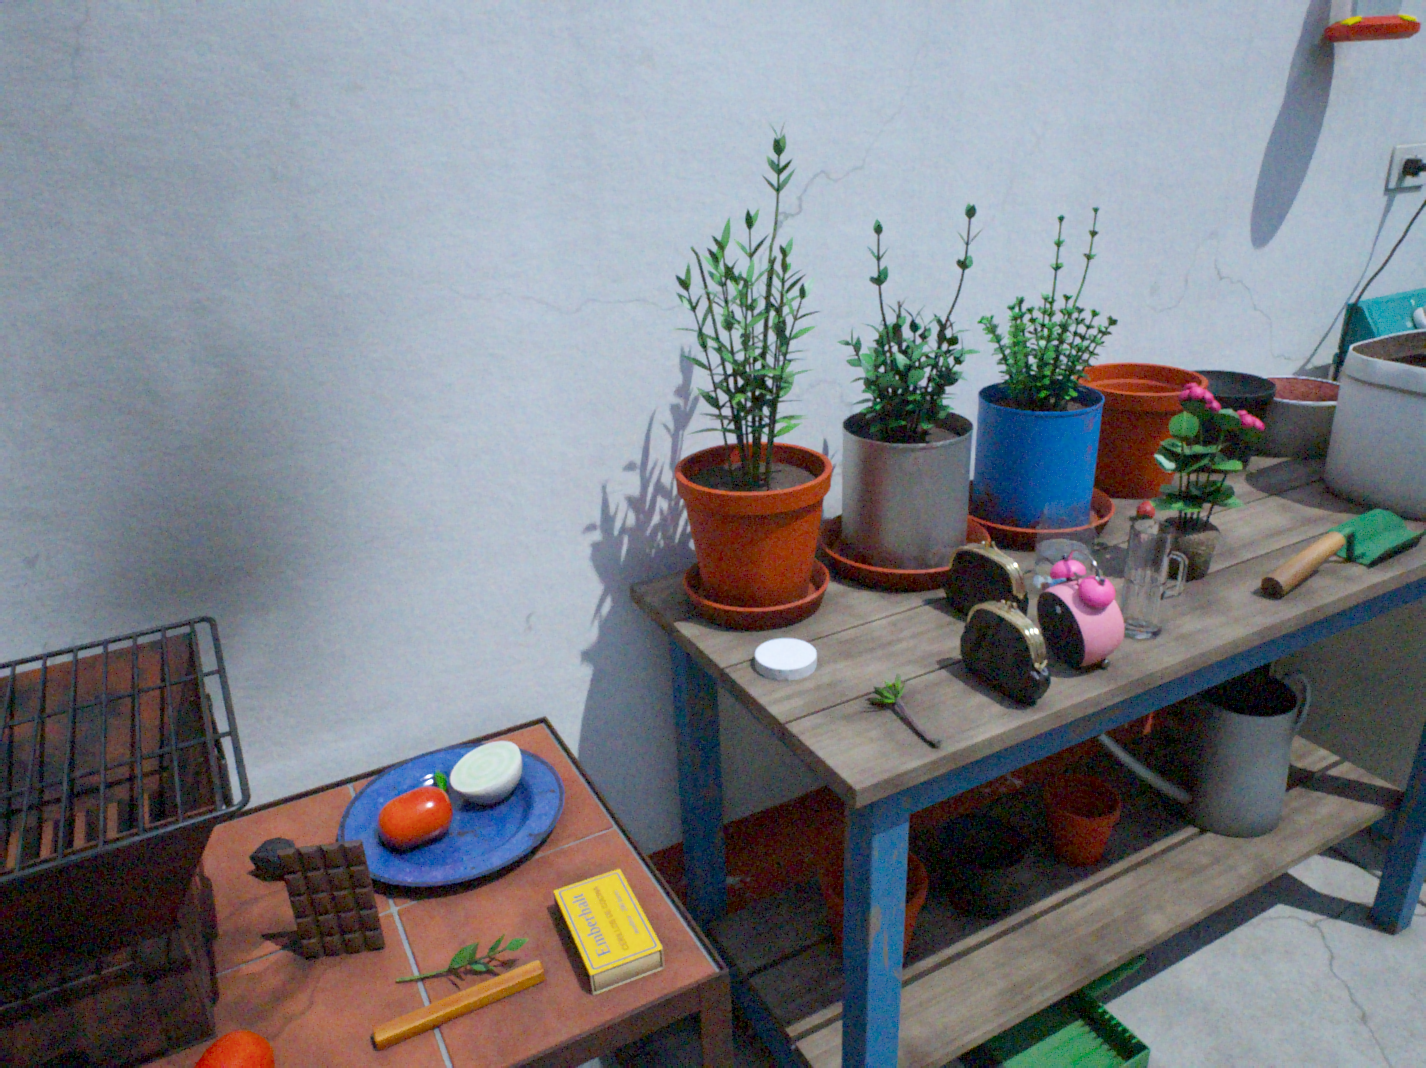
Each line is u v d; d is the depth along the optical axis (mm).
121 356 942
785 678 1043
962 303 1397
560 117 1059
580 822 1069
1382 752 1842
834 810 1619
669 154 1128
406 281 1041
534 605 1237
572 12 1030
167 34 878
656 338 1196
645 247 1151
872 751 928
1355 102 1647
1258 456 1593
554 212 1089
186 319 958
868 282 1312
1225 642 1080
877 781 889
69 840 911
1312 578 1206
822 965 1366
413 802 1023
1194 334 1649
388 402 1073
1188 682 1142
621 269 1147
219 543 1039
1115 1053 1495
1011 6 1275
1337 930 1695
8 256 877
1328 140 1647
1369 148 1703
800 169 1211
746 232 1205
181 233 932
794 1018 1290
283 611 1093
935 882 1499
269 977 893
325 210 983
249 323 984
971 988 1321
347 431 1063
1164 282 1575
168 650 946
